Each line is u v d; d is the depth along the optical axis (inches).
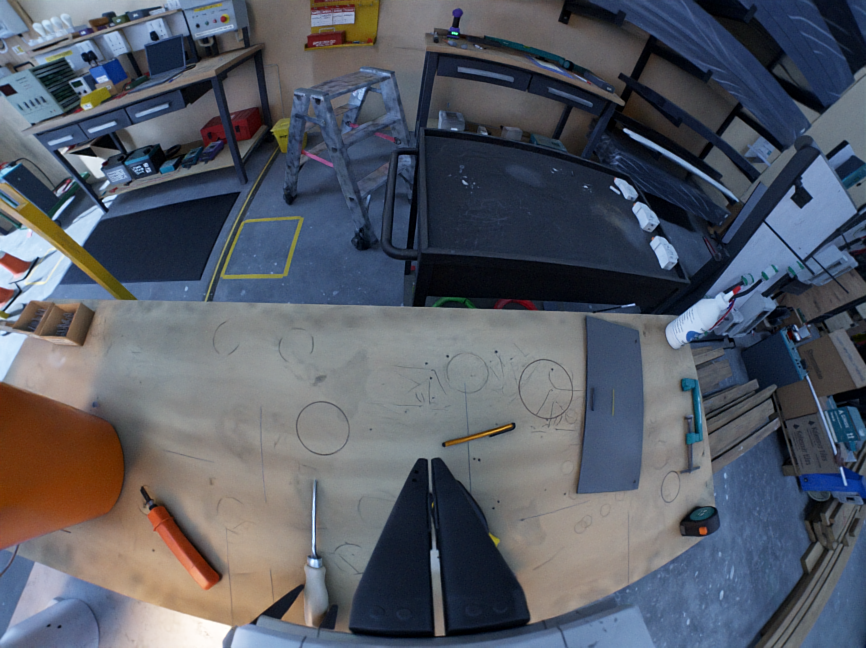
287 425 14.65
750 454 44.55
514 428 16.11
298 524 11.94
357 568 11.20
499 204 24.12
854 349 30.15
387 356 17.54
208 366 15.16
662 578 30.07
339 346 17.39
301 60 54.54
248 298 49.40
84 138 31.86
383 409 16.03
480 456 15.41
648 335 21.06
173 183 63.15
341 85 37.18
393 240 59.87
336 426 15.16
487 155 27.88
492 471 15.04
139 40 28.22
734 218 78.06
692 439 15.94
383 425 15.60
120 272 45.84
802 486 37.78
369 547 12.01
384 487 13.93
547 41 52.18
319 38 46.52
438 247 20.88
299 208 61.40
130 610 7.48
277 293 50.82
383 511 13.23
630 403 17.48
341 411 15.59
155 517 8.61
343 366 16.85
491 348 18.67
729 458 36.50
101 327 13.90
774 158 62.22
